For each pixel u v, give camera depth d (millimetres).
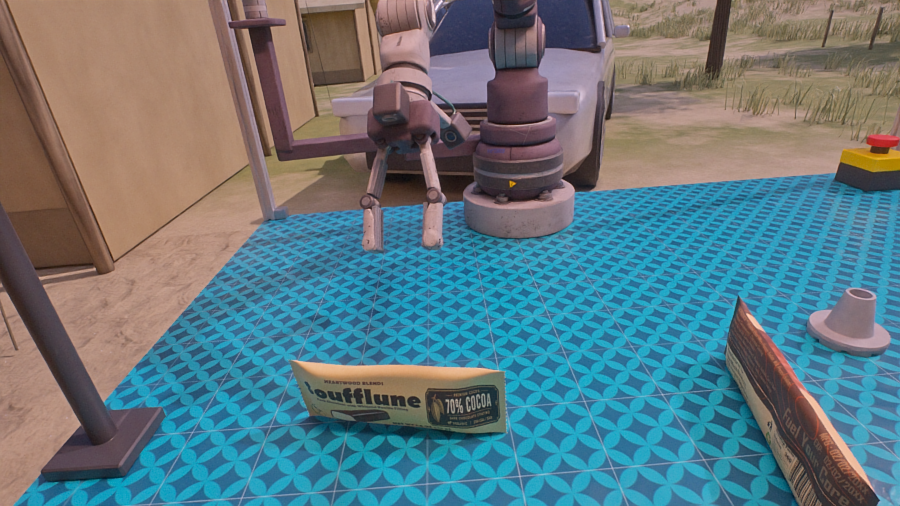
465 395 322
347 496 302
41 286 294
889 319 428
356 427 355
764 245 583
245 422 368
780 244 582
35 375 1787
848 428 321
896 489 277
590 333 443
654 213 704
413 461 323
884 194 711
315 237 711
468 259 605
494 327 463
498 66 616
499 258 602
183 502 305
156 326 2056
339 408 344
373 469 319
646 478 298
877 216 639
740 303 366
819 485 247
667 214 697
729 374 379
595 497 289
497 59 605
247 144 738
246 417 373
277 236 725
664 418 342
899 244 560
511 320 472
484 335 452
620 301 490
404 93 349
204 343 472
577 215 718
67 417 1559
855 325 390
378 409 336
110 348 1921
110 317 2155
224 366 435
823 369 375
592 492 292
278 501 301
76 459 328
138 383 421
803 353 395
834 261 534
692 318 453
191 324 507
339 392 334
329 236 710
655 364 397
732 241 600
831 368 376
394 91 341
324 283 573
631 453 316
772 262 542
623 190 809
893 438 310
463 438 339
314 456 333
